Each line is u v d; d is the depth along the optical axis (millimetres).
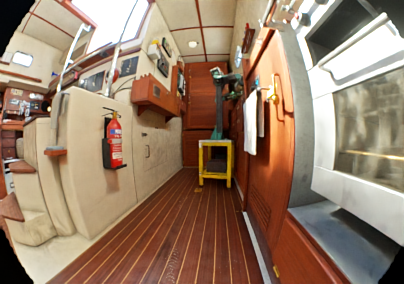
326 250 122
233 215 793
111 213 594
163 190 1218
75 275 145
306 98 296
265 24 282
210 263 405
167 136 1625
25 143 295
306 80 292
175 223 700
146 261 379
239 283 289
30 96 660
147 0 762
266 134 516
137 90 823
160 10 971
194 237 581
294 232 224
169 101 1287
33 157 274
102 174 574
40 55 524
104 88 895
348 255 78
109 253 357
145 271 323
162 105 1115
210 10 1040
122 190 737
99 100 541
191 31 1427
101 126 576
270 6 205
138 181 946
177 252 464
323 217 222
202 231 634
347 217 177
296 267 165
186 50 1897
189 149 2266
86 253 292
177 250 477
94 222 446
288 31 287
